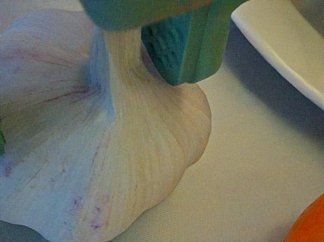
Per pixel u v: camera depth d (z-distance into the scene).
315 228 0.163
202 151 0.186
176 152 0.168
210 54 0.148
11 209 0.162
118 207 0.160
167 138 0.165
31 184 0.156
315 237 0.161
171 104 0.167
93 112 0.155
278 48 0.224
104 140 0.154
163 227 0.197
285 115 0.237
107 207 0.158
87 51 0.163
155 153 0.163
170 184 0.173
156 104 0.162
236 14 0.227
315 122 0.239
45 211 0.161
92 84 0.158
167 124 0.165
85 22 0.169
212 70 0.155
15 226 0.183
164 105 0.165
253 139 0.226
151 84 0.160
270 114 0.235
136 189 0.161
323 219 0.163
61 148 0.154
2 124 0.156
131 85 0.154
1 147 0.141
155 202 0.176
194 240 0.198
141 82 0.156
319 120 0.241
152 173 0.165
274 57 0.221
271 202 0.213
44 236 0.170
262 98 0.238
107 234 0.166
